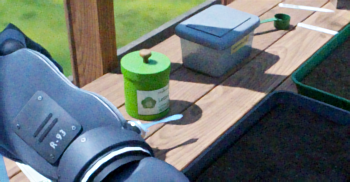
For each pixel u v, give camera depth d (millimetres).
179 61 1191
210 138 980
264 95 1116
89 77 1147
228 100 1087
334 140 933
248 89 1128
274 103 1022
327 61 1169
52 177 385
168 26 2360
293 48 1298
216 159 878
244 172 848
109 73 1121
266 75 1182
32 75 378
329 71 1138
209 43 1091
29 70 379
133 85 964
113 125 382
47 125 374
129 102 990
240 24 1161
